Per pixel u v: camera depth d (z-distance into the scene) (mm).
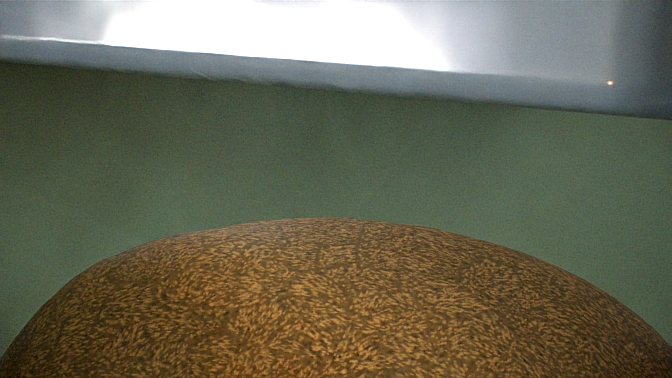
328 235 117
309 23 226
